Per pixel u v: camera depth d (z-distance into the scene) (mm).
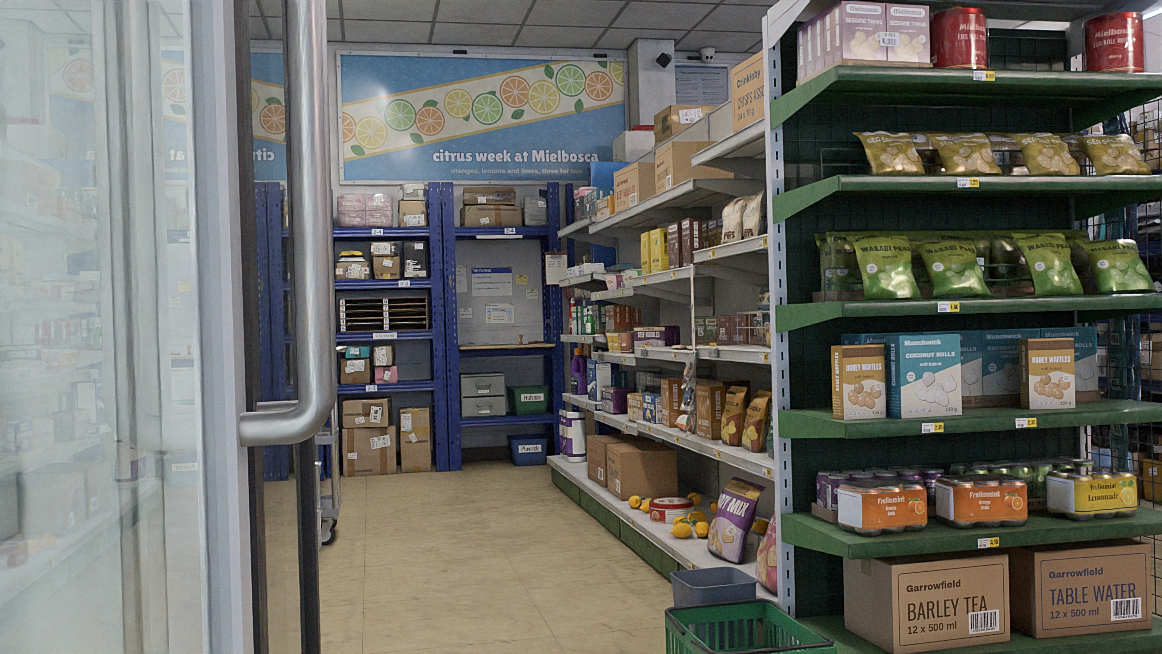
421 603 3735
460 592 3874
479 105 7634
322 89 514
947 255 2596
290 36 508
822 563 2878
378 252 7022
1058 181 2531
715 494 4793
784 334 2833
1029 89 2741
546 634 3319
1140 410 2583
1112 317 2877
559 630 3358
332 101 7429
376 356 7023
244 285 558
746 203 3544
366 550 4656
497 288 7675
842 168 2888
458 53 7588
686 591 2892
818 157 2873
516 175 7692
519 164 7697
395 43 7512
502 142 7670
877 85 2599
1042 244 2647
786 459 2835
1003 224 2991
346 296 7452
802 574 2866
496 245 7675
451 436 7540
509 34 7375
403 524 5249
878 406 2527
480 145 7637
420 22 7029
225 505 484
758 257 3837
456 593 3861
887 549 2439
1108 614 2631
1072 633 2614
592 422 7038
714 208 4709
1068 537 2539
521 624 3437
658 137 5903
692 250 3933
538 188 7739
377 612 3633
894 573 2501
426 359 7571
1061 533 2536
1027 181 2513
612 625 3397
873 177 2431
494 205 7252
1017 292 2778
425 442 7130
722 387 3833
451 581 4045
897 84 2594
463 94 7610
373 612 3634
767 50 2824
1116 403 2734
